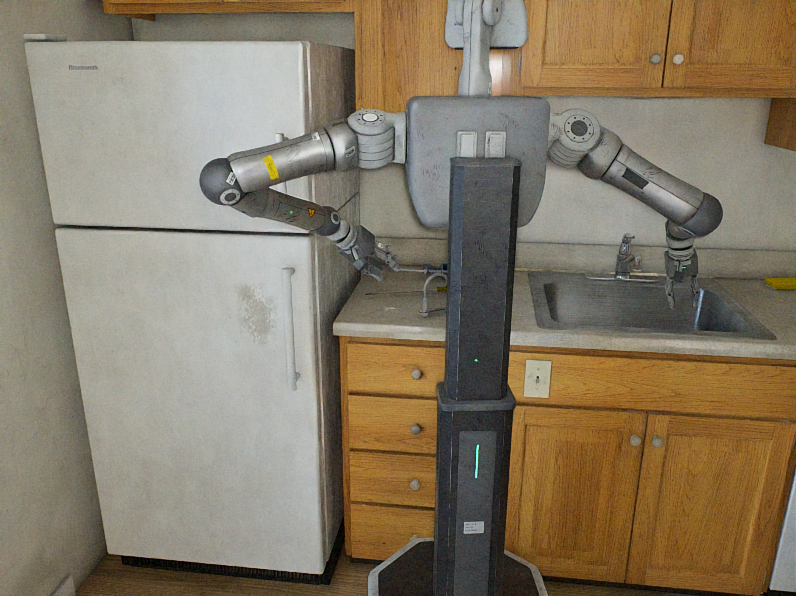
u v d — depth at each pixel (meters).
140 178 1.711
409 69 1.943
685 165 2.234
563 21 1.850
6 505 1.805
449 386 1.433
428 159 1.367
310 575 2.130
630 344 1.784
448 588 1.569
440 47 1.913
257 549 2.042
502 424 1.436
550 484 1.970
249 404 1.882
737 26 1.799
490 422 1.433
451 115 1.341
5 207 1.751
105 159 1.707
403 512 2.067
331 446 2.077
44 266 1.917
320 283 1.840
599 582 2.168
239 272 1.758
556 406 1.899
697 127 2.192
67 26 1.972
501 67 1.908
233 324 1.809
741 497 1.903
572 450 1.926
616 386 1.846
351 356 1.921
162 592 2.138
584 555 2.037
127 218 1.751
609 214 2.318
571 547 2.030
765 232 2.269
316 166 1.400
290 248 1.719
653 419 1.862
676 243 1.795
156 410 1.929
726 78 1.842
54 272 1.963
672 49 1.836
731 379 1.797
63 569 2.072
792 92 1.849
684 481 1.911
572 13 1.841
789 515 1.920
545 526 2.018
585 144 1.432
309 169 1.399
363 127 1.404
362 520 2.097
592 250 2.345
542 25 1.859
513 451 1.950
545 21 1.857
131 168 1.706
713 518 1.936
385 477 2.035
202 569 2.188
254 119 1.625
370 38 1.929
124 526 2.081
